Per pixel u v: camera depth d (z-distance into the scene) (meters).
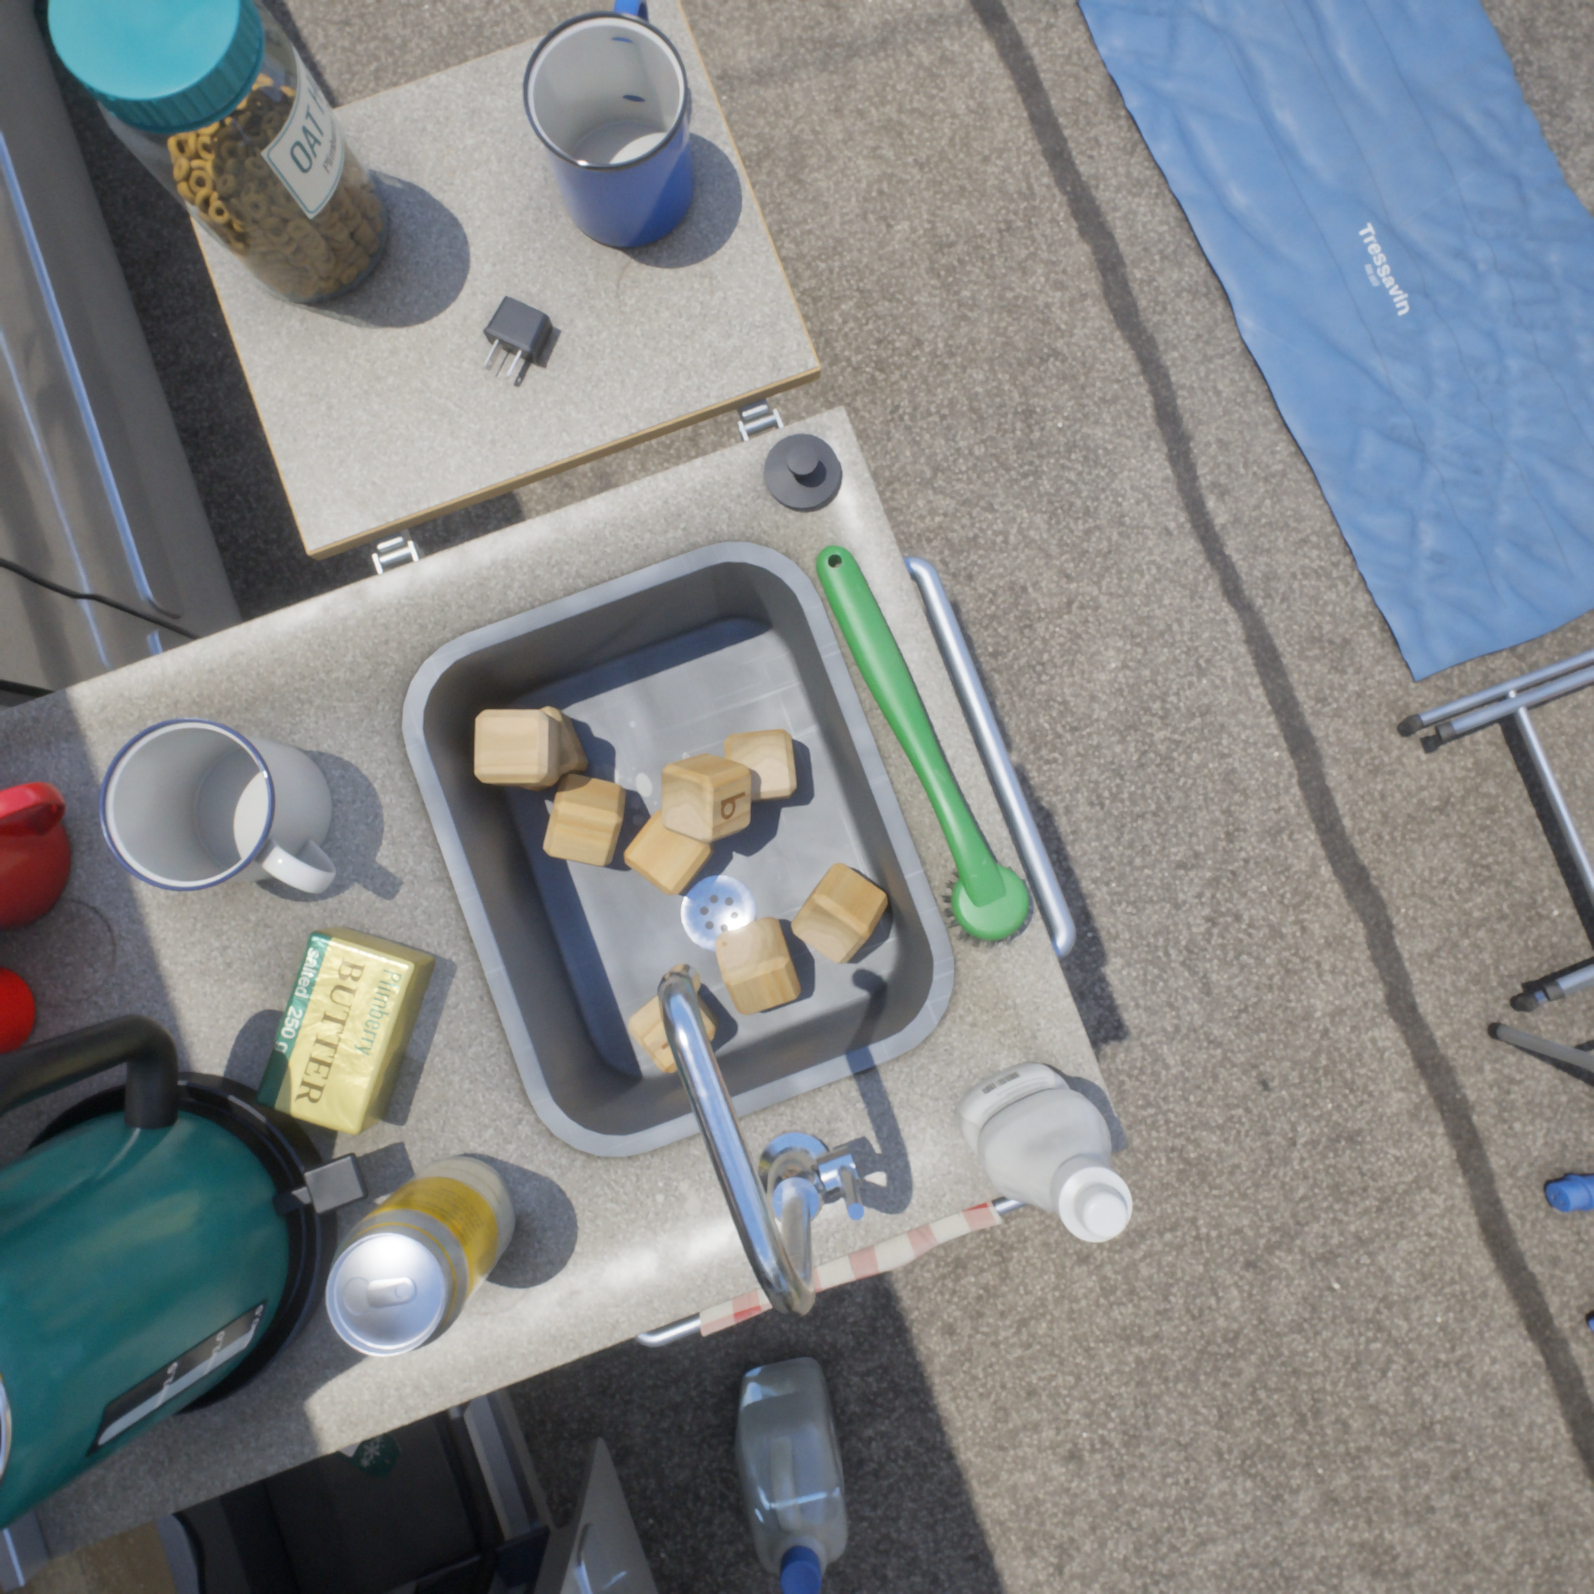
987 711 0.669
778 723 0.725
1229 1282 1.632
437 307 0.630
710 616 0.711
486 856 0.638
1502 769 1.681
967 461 1.713
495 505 1.709
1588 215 1.723
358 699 0.611
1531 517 1.684
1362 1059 1.653
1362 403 1.701
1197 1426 1.619
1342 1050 1.654
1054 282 1.731
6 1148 0.595
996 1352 1.626
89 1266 0.440
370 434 0.624
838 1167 0.550
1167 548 1.704
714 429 1.716
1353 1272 1.633
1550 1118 1.647
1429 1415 1.620
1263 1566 1.606
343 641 0.613
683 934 0.716
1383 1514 1.611
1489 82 1.735
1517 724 1.652
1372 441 1.693
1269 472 1.712
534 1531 1.196
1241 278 1.711
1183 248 1.735
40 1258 0.426
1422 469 1.697
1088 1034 1.656
